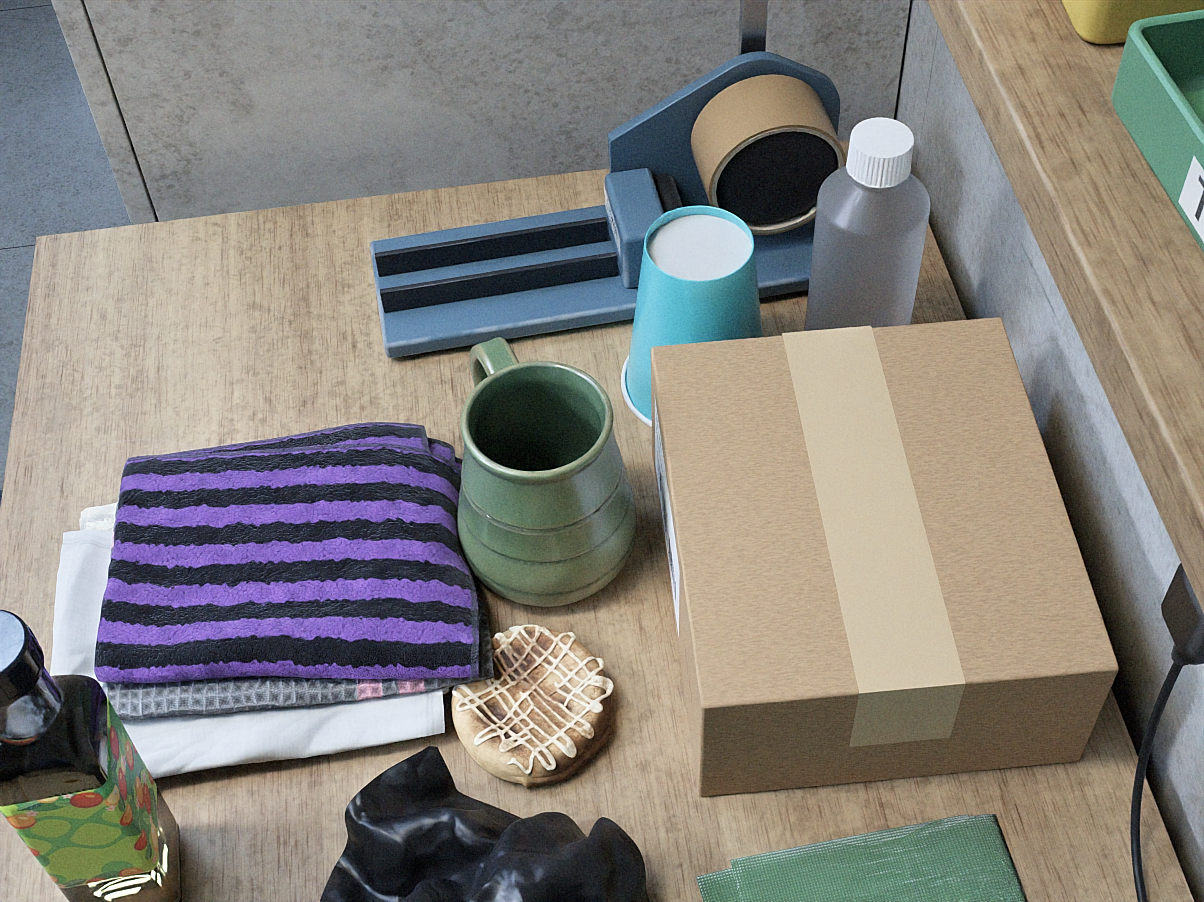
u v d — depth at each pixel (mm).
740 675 705
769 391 811
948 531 751
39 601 853
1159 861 737
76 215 2312
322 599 794
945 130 1009
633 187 954
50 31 2602
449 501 849
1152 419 331
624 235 929
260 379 950
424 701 786
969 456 779
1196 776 745
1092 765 769
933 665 705
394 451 860
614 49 1040
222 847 758
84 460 914
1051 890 730
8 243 2279
